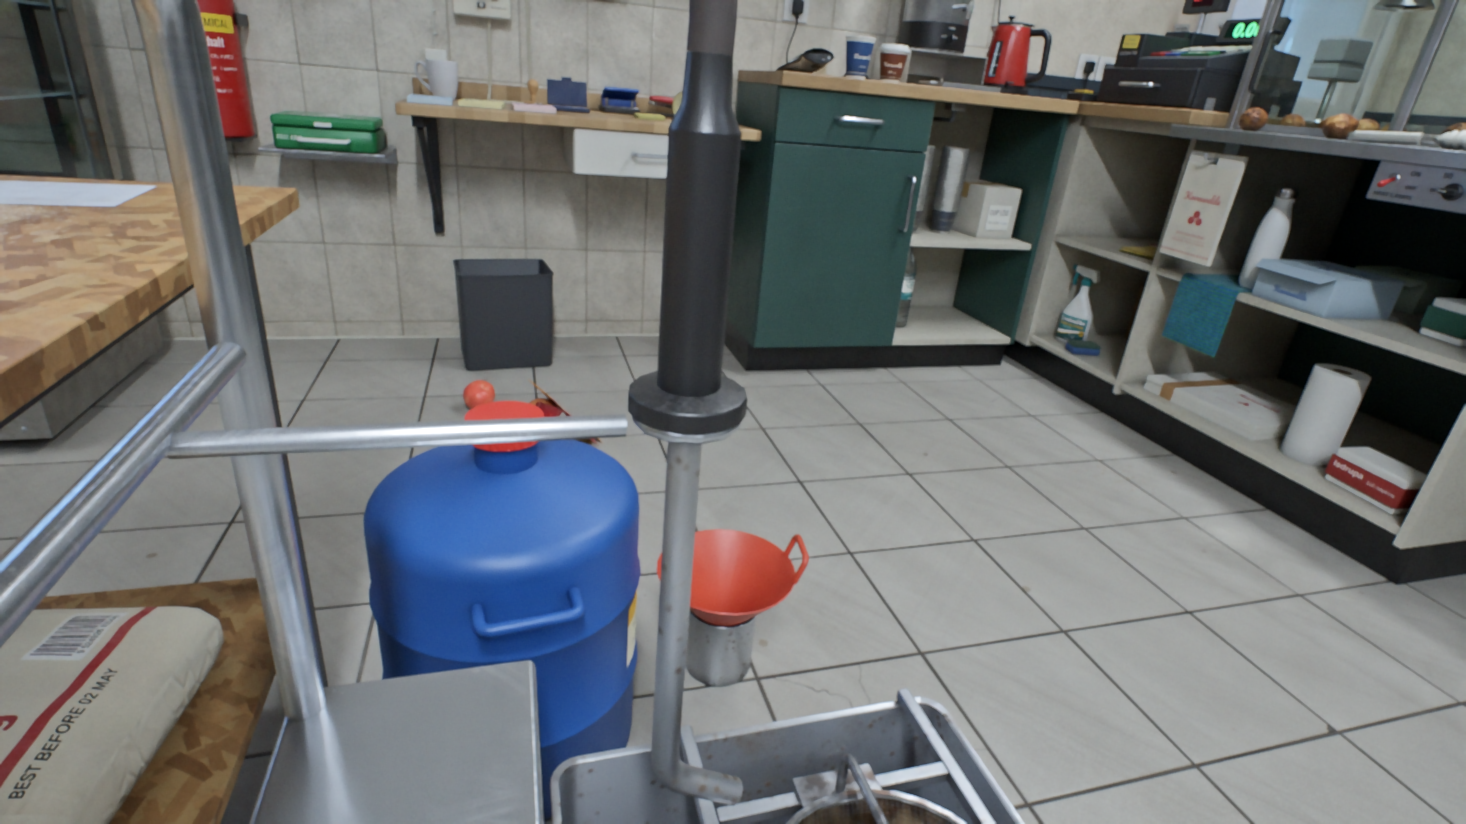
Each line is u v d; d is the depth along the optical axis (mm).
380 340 2425
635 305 2653
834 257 2317
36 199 680
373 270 2359
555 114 1931
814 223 2252
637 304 2653
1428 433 2053
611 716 949
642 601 1339
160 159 2084
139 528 1405
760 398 2259
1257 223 2163
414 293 2422
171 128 345
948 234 2584
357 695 516
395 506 822
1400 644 1421
